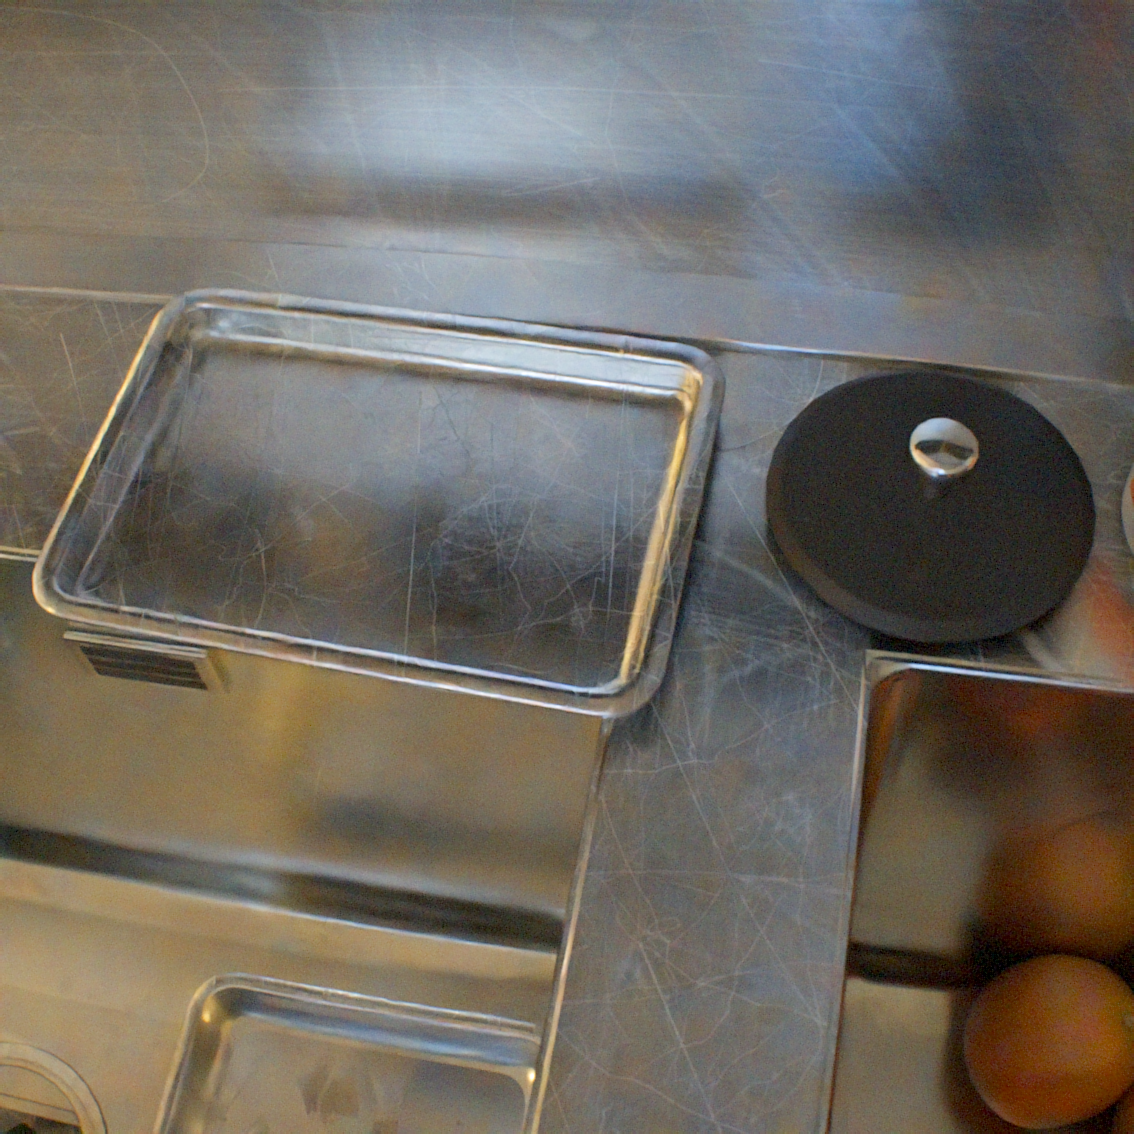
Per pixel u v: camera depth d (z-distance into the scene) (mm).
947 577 461
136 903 775
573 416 523
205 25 487
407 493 510
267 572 497
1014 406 496
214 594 494
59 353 561
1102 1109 616
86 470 506
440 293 554
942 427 462
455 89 495
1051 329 525
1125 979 666
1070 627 465
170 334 540
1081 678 455
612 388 527
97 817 725
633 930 423
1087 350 519
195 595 494
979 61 443
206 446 528
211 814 688
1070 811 527
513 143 512
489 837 645
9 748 669
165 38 495
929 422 464
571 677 467
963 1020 688
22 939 769
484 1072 715
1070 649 460
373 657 457
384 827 659
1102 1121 657
